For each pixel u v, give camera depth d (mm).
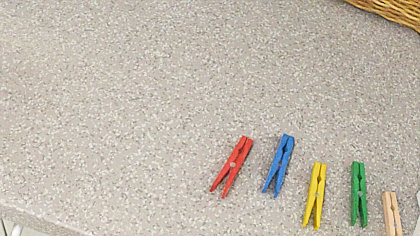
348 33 719
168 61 689
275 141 651
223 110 664
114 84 674
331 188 630
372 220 617
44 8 718
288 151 635
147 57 690
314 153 647
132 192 622
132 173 631
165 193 623
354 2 731
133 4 723
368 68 698
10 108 659
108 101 665
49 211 612
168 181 628
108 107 662
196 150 643
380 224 616
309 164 641
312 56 700
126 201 618
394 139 658
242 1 732
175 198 621
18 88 670
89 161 635
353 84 687
